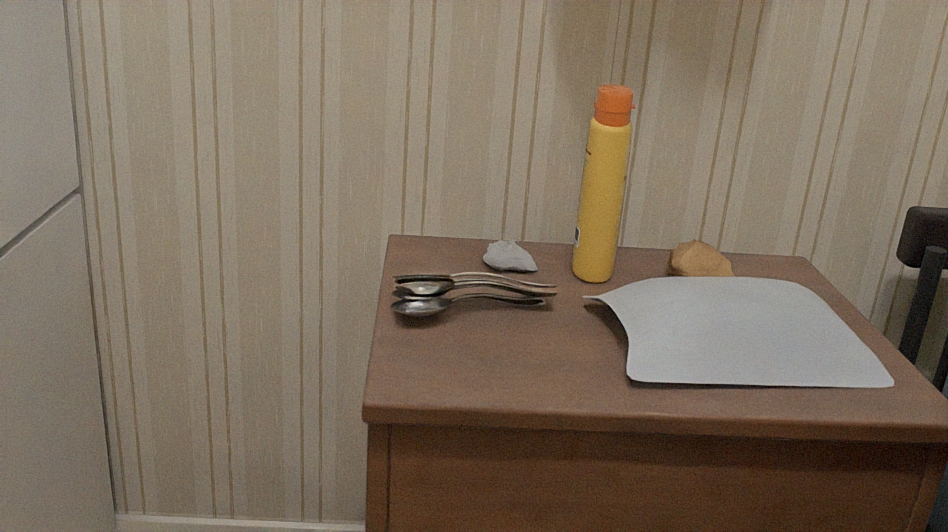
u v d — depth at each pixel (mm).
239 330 968
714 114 894
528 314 744
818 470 645
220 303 955
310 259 939
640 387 642
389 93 875
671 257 848
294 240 931
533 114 888
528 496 645
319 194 912
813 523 663
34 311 779
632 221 935
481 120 889
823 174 922
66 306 851
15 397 749
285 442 1025
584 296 763
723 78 880
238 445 1024
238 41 851
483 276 813
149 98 869
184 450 1025
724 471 642
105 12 836
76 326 879
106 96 867
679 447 633
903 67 881
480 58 865
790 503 655
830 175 923
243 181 904
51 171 800
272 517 1065
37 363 790
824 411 627
